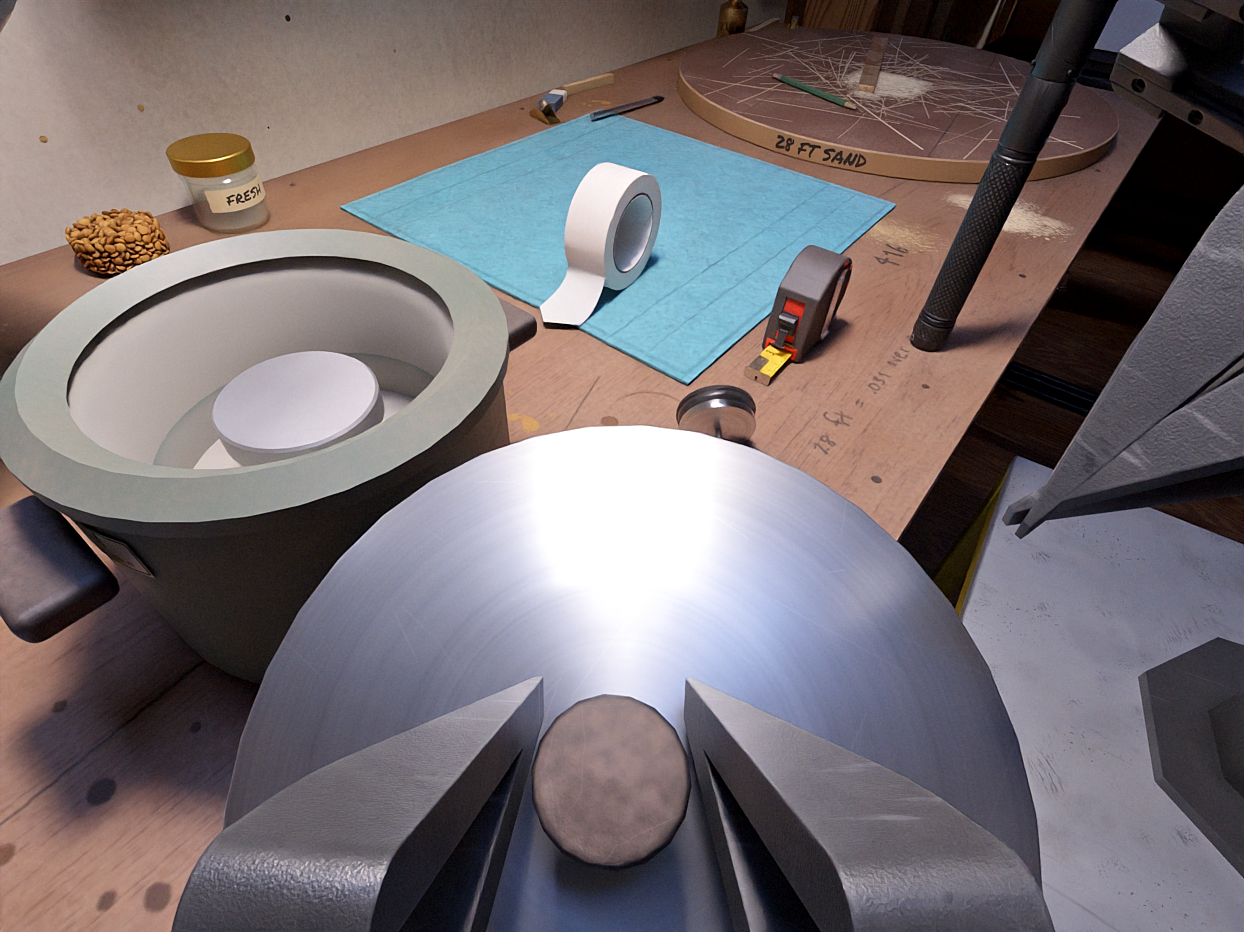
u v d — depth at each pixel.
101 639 0.306
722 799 0.112
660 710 0.144
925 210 0.676
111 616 0.315
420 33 0.730
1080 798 0.432
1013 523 0.126
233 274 0.294
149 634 0.309
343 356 0.292
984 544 0.591
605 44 0.963
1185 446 0.104
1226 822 0.416
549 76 0.908
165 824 0.253
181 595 0.229
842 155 0.733
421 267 0.290
